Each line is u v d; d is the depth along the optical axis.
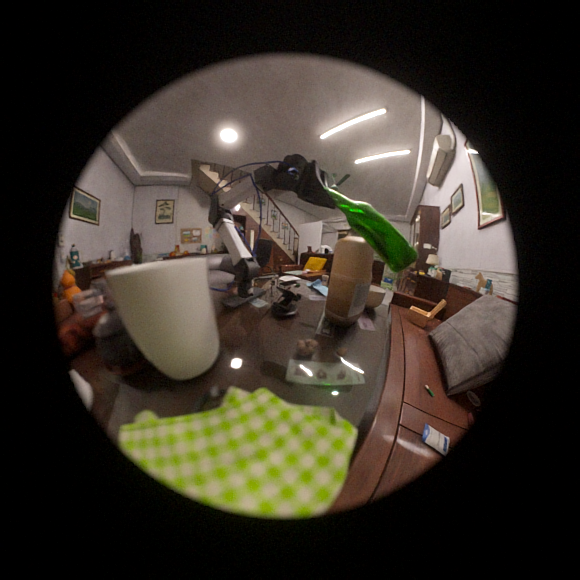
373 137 0.645
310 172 0.181
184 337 0.087
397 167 0.995
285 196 3.541
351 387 0.119
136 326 0.050
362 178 1.801
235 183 2.637
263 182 0.264
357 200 2.968
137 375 0.066
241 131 0.838
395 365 0.248
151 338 0.060
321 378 0.142
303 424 0.069
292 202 4.048
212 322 0.138
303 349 0.177
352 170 1.641
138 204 1.087
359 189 2.308
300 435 0.058
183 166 1.230
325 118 0.586
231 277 1.282
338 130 0.748
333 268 0.260
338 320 0.255
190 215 2.185
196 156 1.111
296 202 4.022
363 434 0.100
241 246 0.367
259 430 0.059
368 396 0.098
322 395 0.114
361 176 1.742
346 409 0.088
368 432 0.095
